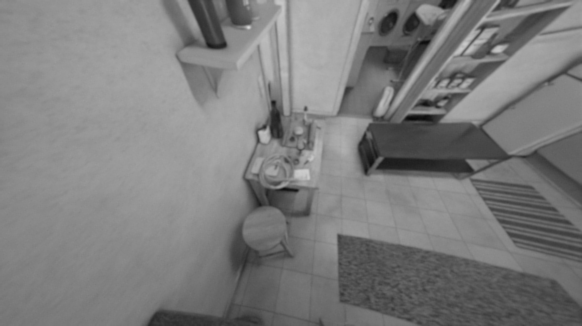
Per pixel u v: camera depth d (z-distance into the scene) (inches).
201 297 36.69
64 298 16.83
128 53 17.90
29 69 13.48
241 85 39.97
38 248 14.83
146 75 19.35
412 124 80.50
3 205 13.32
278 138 56.74
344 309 52.60
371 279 56.93
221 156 35.07
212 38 22.81
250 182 51.13
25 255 14.48
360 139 99.42
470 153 68.84
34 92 13.62
